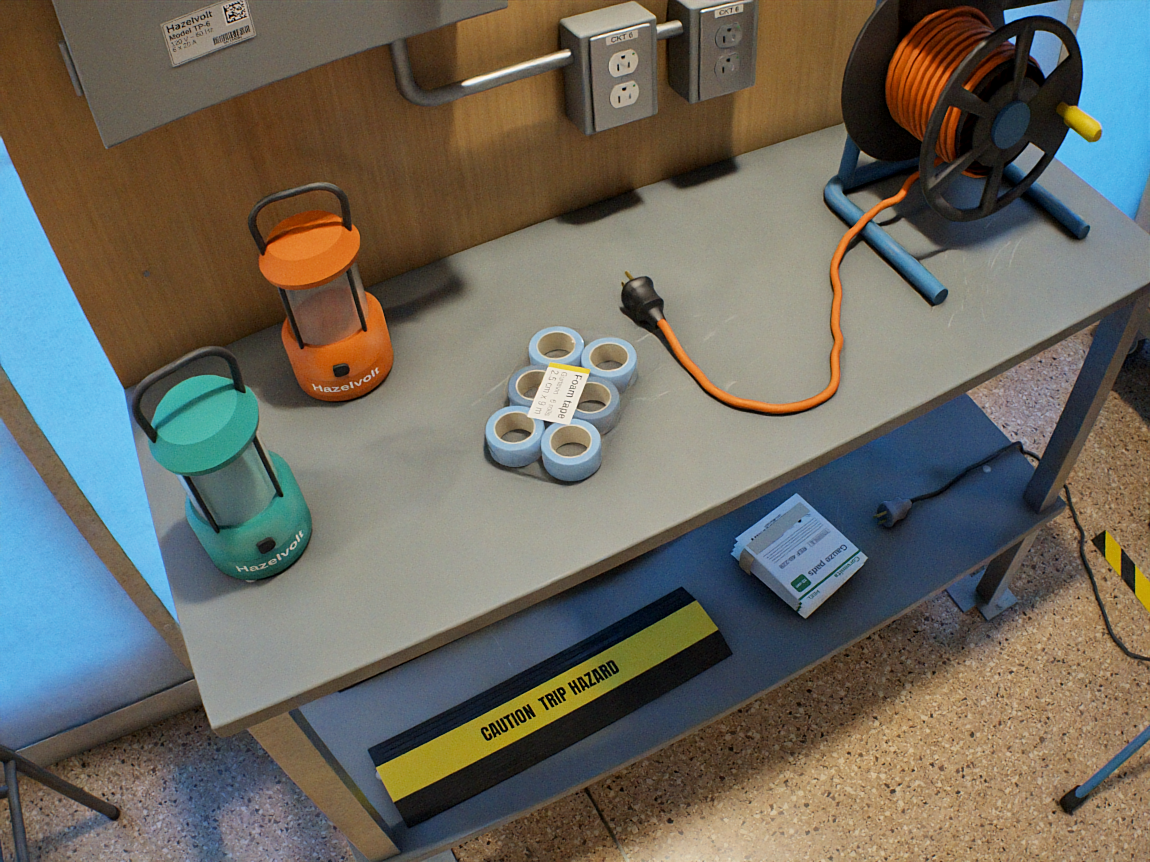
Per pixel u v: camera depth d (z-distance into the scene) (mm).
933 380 941
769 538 1391
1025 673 1572
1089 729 1486
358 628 806
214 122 850
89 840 1462
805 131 1222
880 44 970
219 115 847
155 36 653
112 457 1182
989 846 1380
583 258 1083
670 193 1151
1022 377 2010
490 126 1005
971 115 1061
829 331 991
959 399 1594
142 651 1473
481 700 1301
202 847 1462
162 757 1571
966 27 936
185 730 1605
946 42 934
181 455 717
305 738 856
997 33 844
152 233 898
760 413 928
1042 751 1474
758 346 983
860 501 1478
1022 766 1462
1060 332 979
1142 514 1756
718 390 936
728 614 1372
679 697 1295
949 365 952
